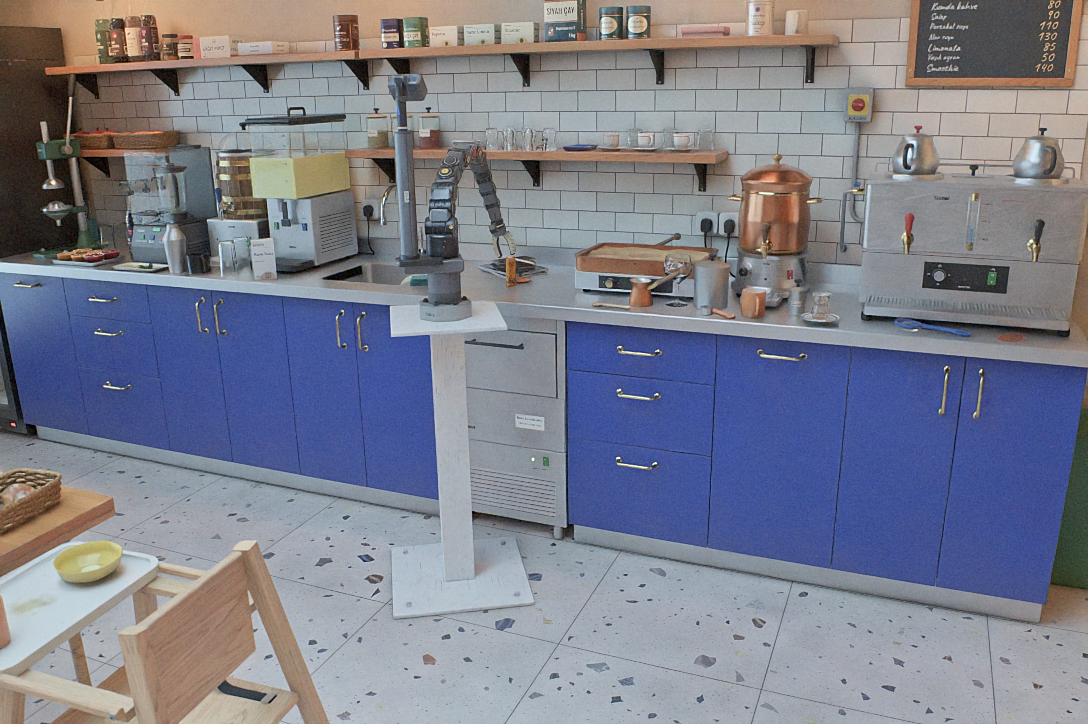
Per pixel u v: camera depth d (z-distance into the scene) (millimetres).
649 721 2327
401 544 3267
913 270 2730
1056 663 2502
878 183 2681
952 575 2696
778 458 2811
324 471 3565
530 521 3425
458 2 3450
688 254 3134
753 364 2758
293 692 1595
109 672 2549
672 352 2851
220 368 3631
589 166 3423
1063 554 2857
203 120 4075
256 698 1576
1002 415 2513
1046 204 2518
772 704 2379
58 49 4231
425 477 3375
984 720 2287
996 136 2856
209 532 3373
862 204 3077
